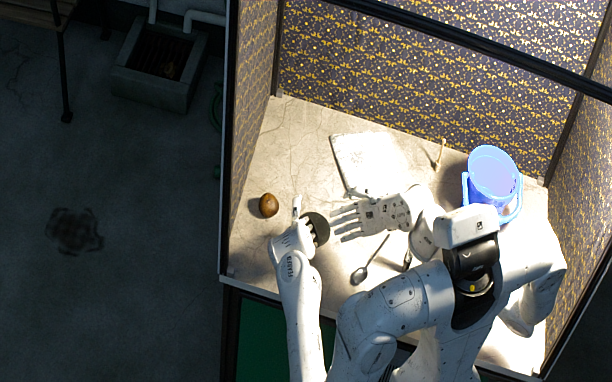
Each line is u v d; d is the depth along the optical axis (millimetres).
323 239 2156
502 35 2025
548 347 1992
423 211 1820
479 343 1596
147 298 3028
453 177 2310
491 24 2015
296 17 2227
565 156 2148
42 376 2847
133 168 3336
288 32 2273
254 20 1841
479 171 2222
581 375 2914
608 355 2961
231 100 1675
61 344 2915
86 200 3246
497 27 2014
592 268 1731
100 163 3345
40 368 2862
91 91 3552
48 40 3718
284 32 2278
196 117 3490
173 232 3182
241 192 2223
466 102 2227
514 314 1795
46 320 2962
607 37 1856
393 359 2462
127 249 3134
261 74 2149
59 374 2854
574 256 1900
